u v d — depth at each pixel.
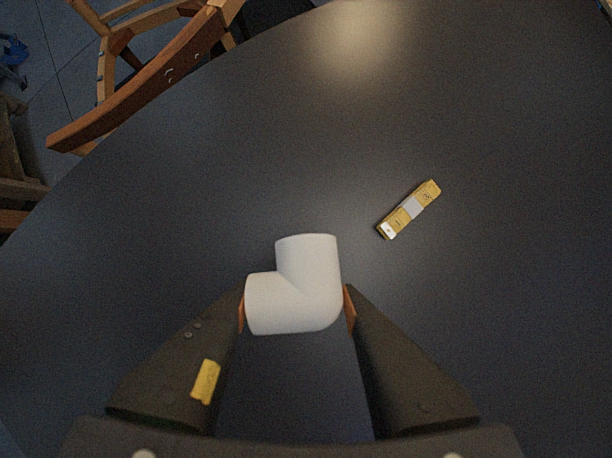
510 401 0.332
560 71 0.337
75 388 0.317
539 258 0.334
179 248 0.323
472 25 0.333
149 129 0.322
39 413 0.315
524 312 0.333
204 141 0.324
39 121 1.037
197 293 0.323
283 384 0.325
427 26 0.331
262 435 0.324
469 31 0.333
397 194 0.329
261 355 0.324
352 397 0.327
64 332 0.318
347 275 0.327
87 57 1.045
